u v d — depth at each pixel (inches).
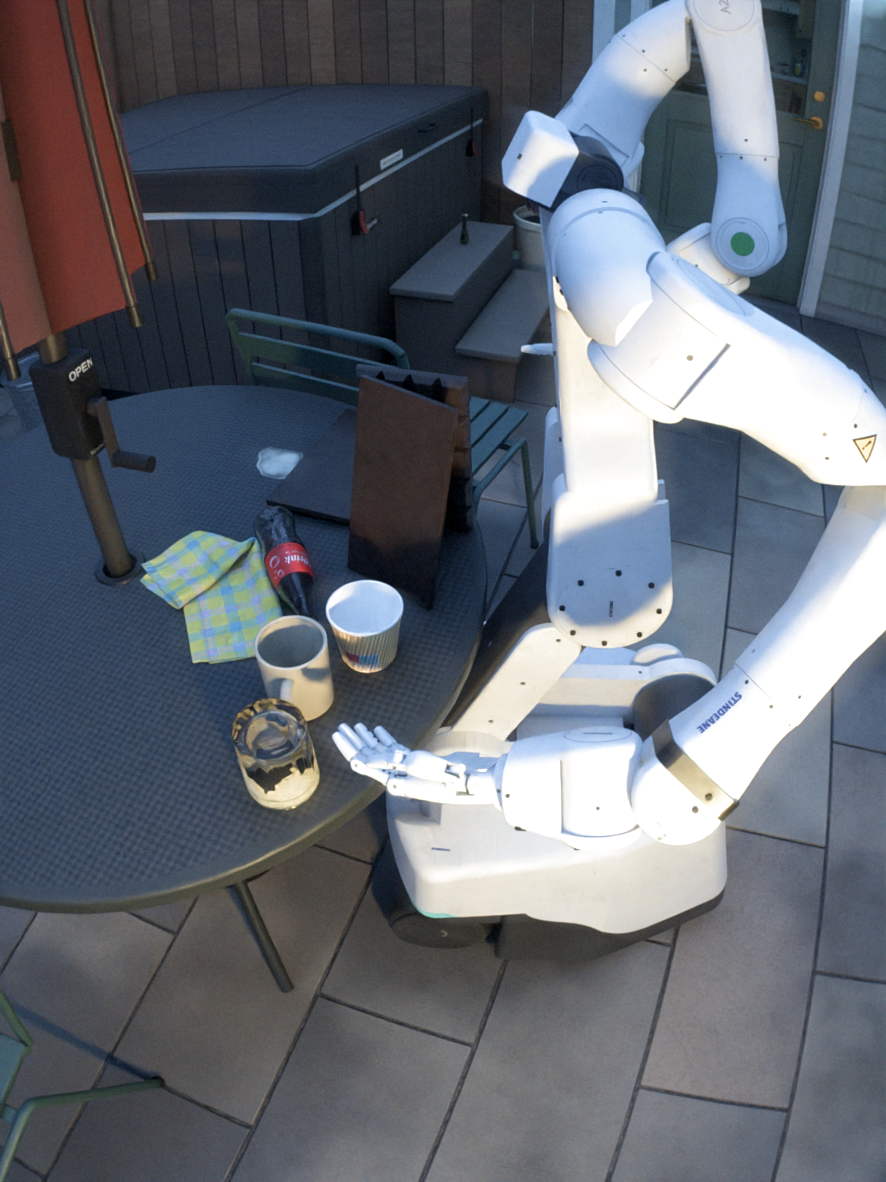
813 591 23.54
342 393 56.82
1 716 35.76
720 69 27.77
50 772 33.49
